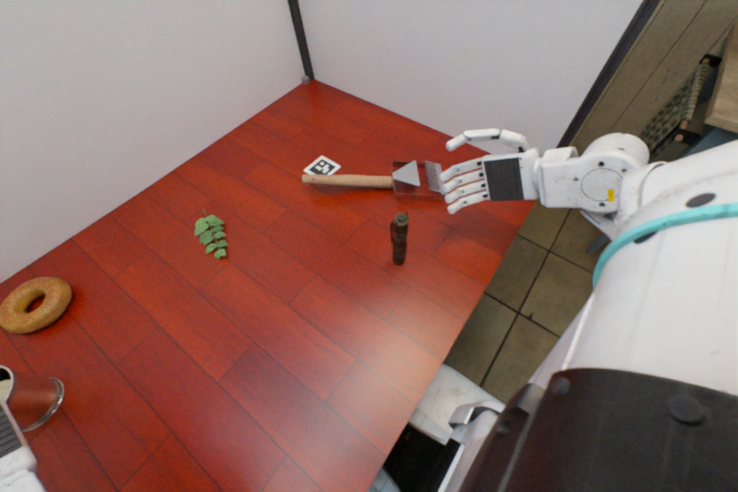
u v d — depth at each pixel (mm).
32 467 301
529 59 577
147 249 641
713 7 1175
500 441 111
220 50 720
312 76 962
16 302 552
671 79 1385
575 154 453
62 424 473
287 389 493
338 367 509
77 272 614
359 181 686
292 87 944
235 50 748
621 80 1490
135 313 566
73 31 520
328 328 545
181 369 512
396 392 488
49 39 502
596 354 98
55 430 469
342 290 584
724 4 1153
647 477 64
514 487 87
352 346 527
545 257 1534
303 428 463
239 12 714
